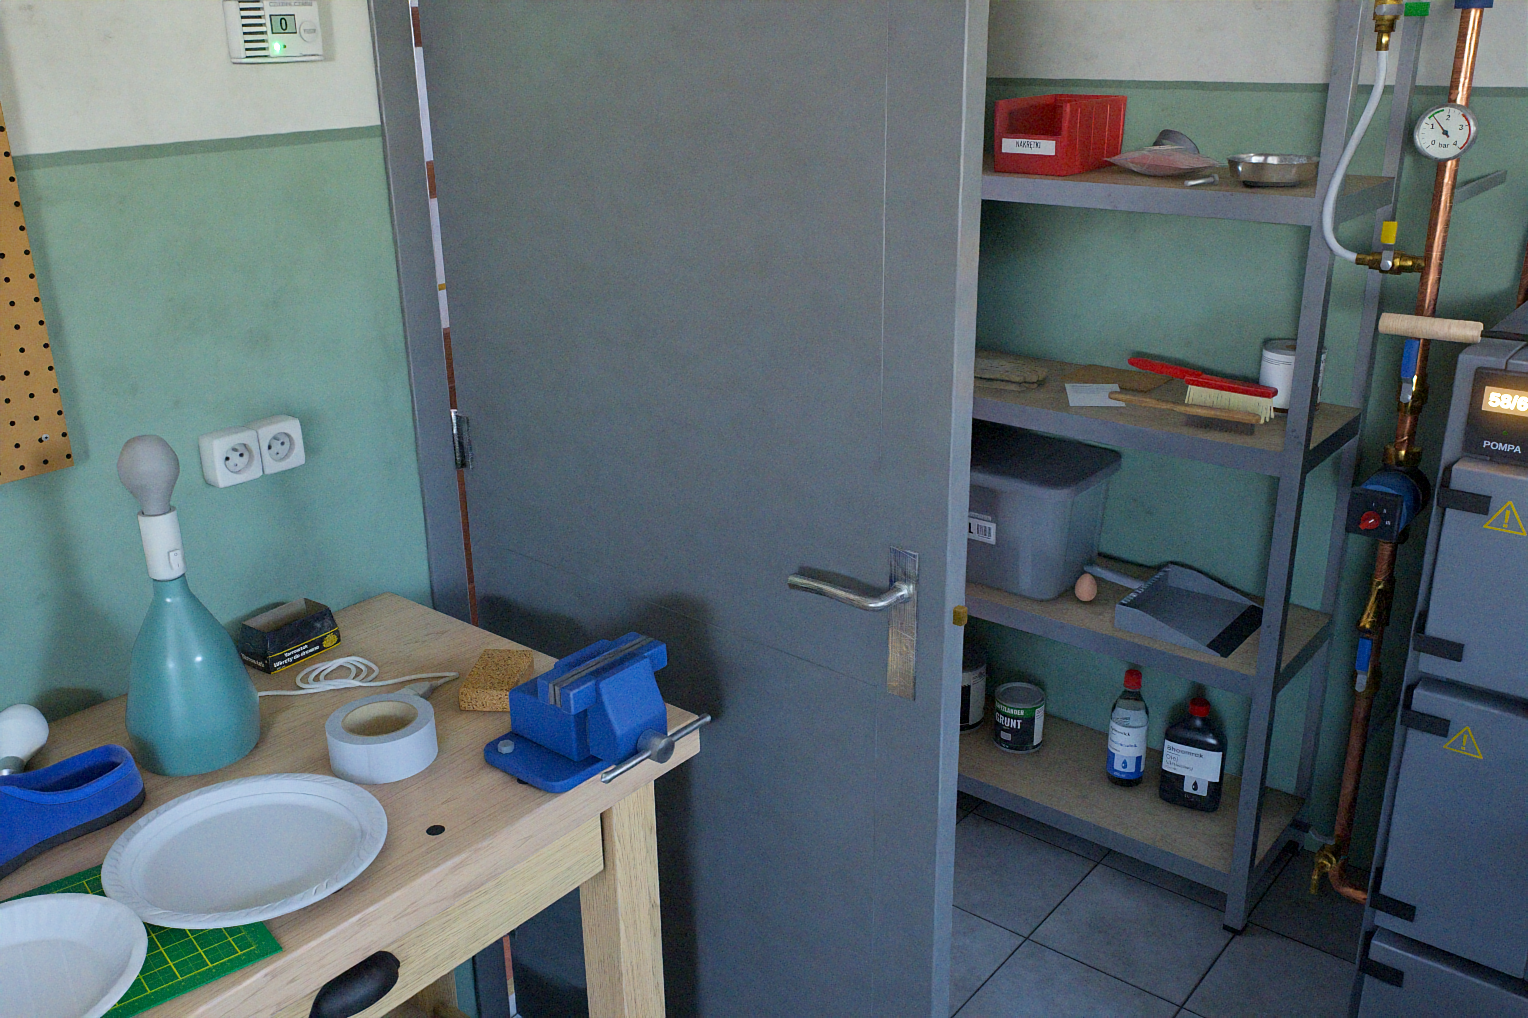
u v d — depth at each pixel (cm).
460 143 177.2
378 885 126.7
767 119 142.0
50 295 147.8
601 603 184.0
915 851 157.2
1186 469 268.3
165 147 154.3
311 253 171.7
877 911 164.4
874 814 159.9
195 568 168.2
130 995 112.5
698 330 157.3
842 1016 174.0
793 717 164.6
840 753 160.9
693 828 184.1
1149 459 272.8
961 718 295.9
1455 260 227.0
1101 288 269.0
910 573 145.5
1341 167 197.6
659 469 168.7
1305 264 242.7
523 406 183.7
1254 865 250.3
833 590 145.9
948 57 125.9
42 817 131.0
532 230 172.2
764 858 175.7
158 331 158.1
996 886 264.9
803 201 141.8
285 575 178.6
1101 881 265.9
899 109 131.0
